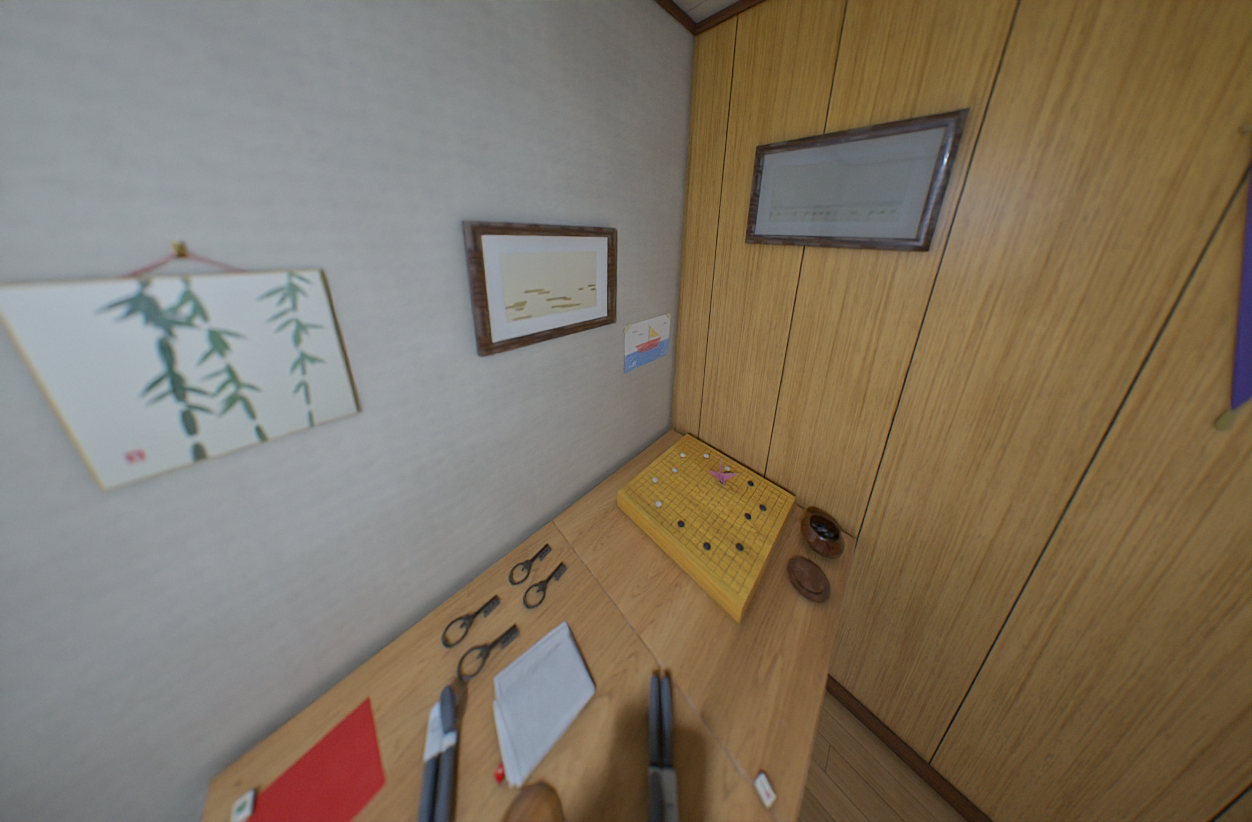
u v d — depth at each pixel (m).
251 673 0.543
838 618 0.761
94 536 0.401
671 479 1.098
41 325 0.344
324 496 0.568
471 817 0.491
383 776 0.525
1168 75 0.499
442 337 0.661
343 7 0.465
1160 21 0.496
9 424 0.347
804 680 0.653
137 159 0.370
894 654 0.957
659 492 1.042
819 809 0.899
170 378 0.414
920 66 0.693
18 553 0.366
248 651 0.534
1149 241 0.536
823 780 0.947
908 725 0.965
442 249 0.627
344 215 0.512
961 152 0.672
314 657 0.608
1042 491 0.677
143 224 0.382
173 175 0.390
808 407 1.009
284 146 0.450
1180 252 0.518
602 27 0.792
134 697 0.452
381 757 0.544
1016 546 0.722
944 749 0.905
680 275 1.291
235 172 0.424
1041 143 0.597
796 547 0.931
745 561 0.830
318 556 0.579
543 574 0.839
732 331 1.161
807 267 0.935
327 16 0.455
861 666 1.039
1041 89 0.586
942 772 0.920
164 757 0.486
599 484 1.142
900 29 0.705
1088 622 0.664
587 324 0.932
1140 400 0.570
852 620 1.032
